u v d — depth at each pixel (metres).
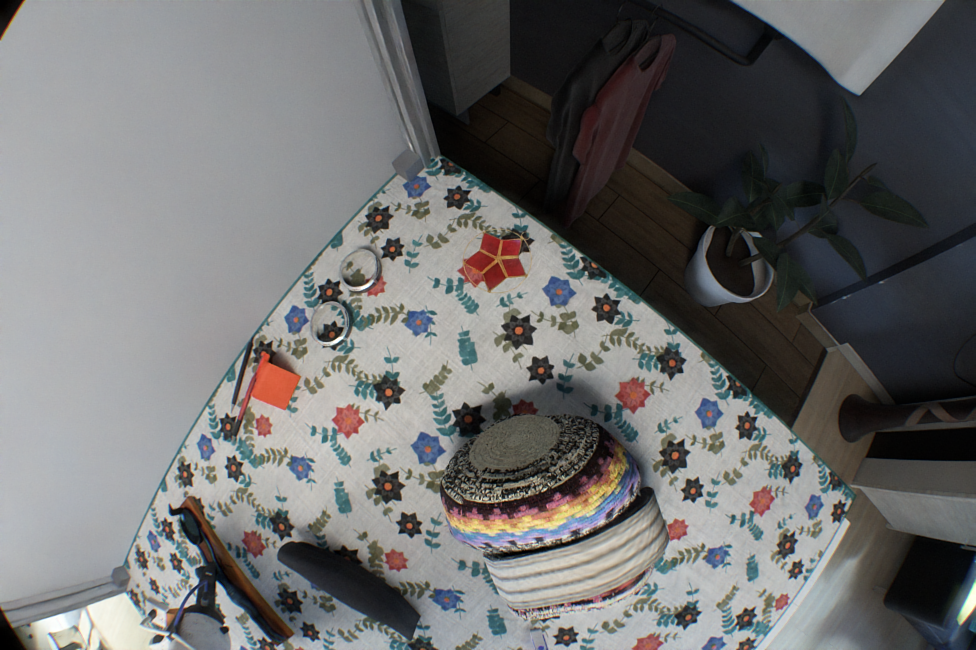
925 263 0.692
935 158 0.511
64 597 0.259
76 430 0.287
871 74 0.433
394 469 0.535
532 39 1.284
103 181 0.212
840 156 0.743
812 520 0.498
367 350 0.575
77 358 0.263
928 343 0.878
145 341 0.366
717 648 0.451
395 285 0.597
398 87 0.449
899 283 0.827
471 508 0.357
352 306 0.591
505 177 1.523
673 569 0.493
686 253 1.446
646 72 0.822
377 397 0.559
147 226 0.291
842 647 0.991
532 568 0.366
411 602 0.486
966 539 0.604
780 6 0.479
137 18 0.143
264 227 0.465
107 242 0.250
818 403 1.300
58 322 0.222
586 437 0.400
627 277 1.424
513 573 0.372
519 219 0.621
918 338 0.914
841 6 0.375
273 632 0.435
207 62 0.238
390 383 0.563
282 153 0.409
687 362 0.567
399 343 0.577
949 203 0.544
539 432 0.428
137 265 0.303
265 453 0.537
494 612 0.483
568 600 0.348
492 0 1.073
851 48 0.422
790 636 1.053
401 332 0.581
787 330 1.372
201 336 0.466
